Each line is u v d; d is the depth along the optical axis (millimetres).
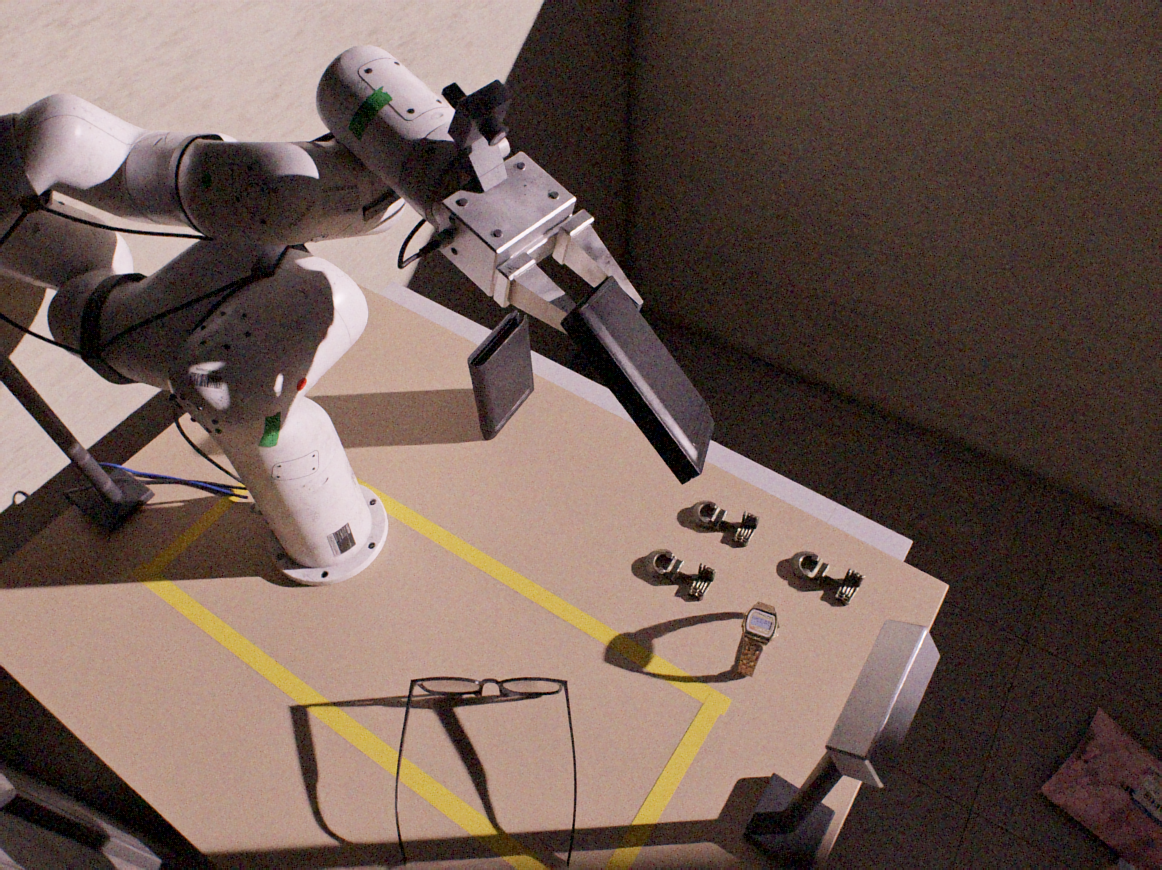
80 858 962
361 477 936
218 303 675
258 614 834
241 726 764
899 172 1665
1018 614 1797
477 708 773
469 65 1361
